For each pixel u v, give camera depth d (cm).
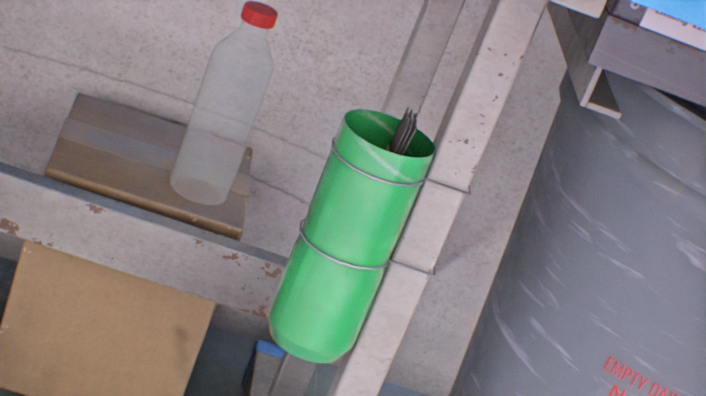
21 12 158.3
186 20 158.5
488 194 166.6
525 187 166.2
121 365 147.6
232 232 141.2
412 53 127.5
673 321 100.3
